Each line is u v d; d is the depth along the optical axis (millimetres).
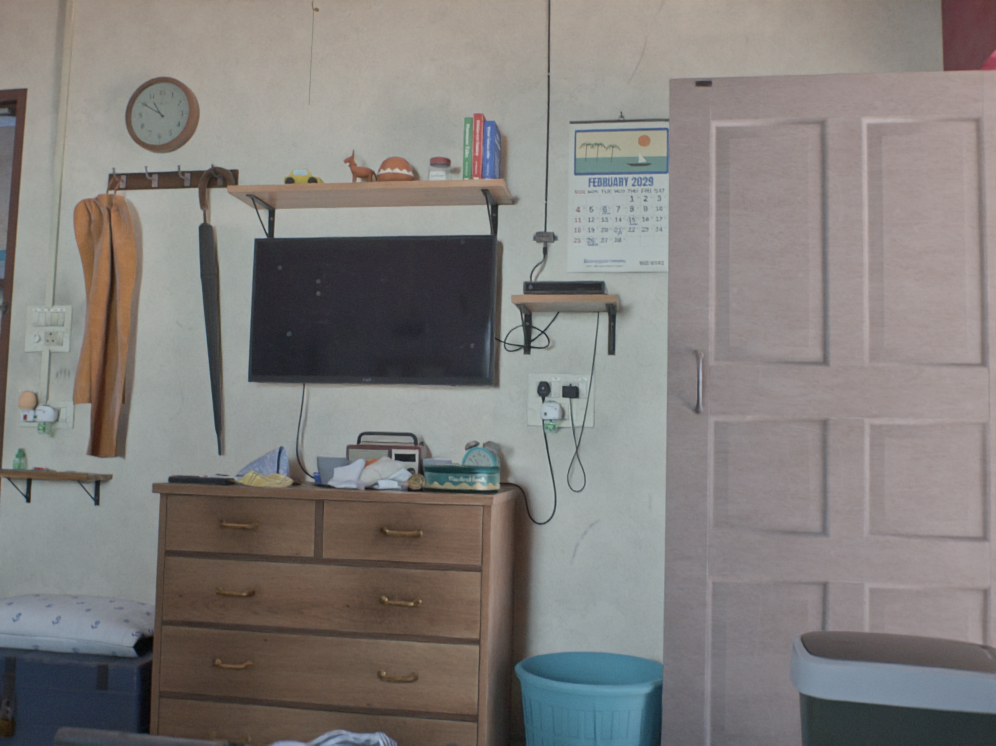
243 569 2332
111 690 2342
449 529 2258
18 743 2364
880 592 2156
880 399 2180
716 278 2271
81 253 2879
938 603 2130
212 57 2933
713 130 2295
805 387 2209
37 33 3041
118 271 2847
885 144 2227
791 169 2257
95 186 2963
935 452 2156
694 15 2701
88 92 2993
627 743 2210
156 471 2855
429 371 2662
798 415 2207
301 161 2857
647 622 2592
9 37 3058
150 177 2886
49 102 3014
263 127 2886
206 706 2320
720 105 2291
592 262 2678
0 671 2385
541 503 2663
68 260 2958
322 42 2877
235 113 2905
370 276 2711
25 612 2475
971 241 2182
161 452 2857
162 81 2911
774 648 2179
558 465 2664
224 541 2345
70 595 2667
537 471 2672
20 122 3026
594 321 2679
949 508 2142
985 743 1360
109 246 2848
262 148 2881
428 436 2730
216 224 2886
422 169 2795
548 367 2690
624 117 2710
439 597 2249
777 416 2214
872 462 2182
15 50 3050
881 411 2178
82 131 2986
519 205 2739
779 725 2164
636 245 2662
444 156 2787
